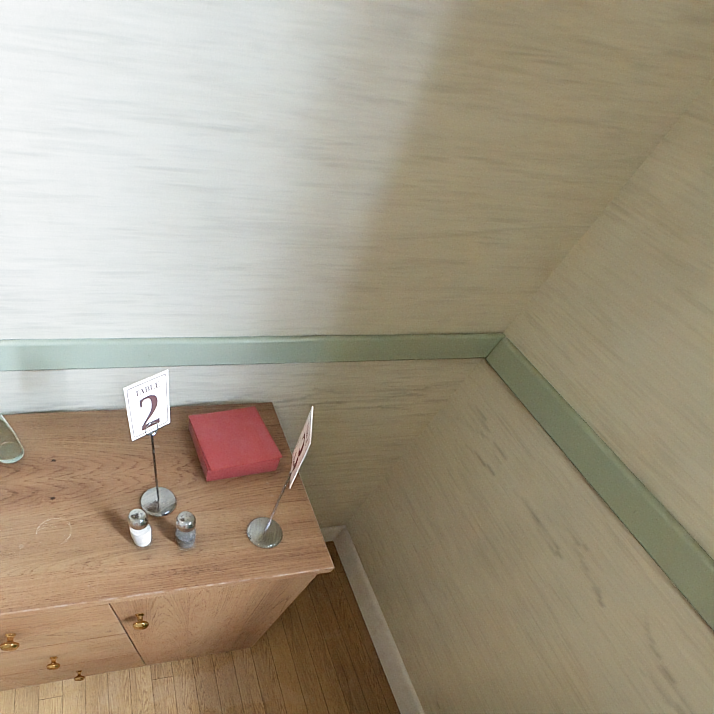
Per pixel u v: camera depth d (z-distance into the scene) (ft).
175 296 1.998
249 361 2.397
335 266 2.014
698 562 1.795
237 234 1.794
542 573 2.588
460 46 1.384
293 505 2.267
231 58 1.309
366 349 2.484
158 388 1.479
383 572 4.437
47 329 2.029
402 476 3.885
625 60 1.501
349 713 4.324
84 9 1.168
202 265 1.887
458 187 1.790
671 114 1.689
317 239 1.878
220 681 4.348
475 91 1.501
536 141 1.685
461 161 1.700
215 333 2.234
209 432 2.328
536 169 1.783
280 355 2.400
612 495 2.095
